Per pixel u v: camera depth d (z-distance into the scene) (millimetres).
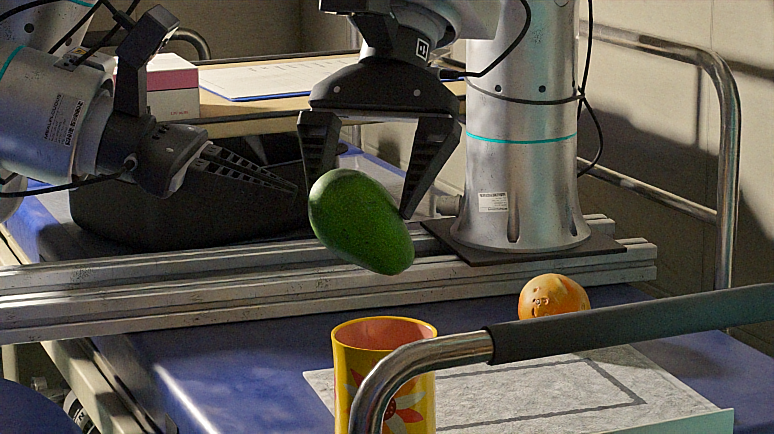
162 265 1751
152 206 1879
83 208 1990
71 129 1214
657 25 2031
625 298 1735
